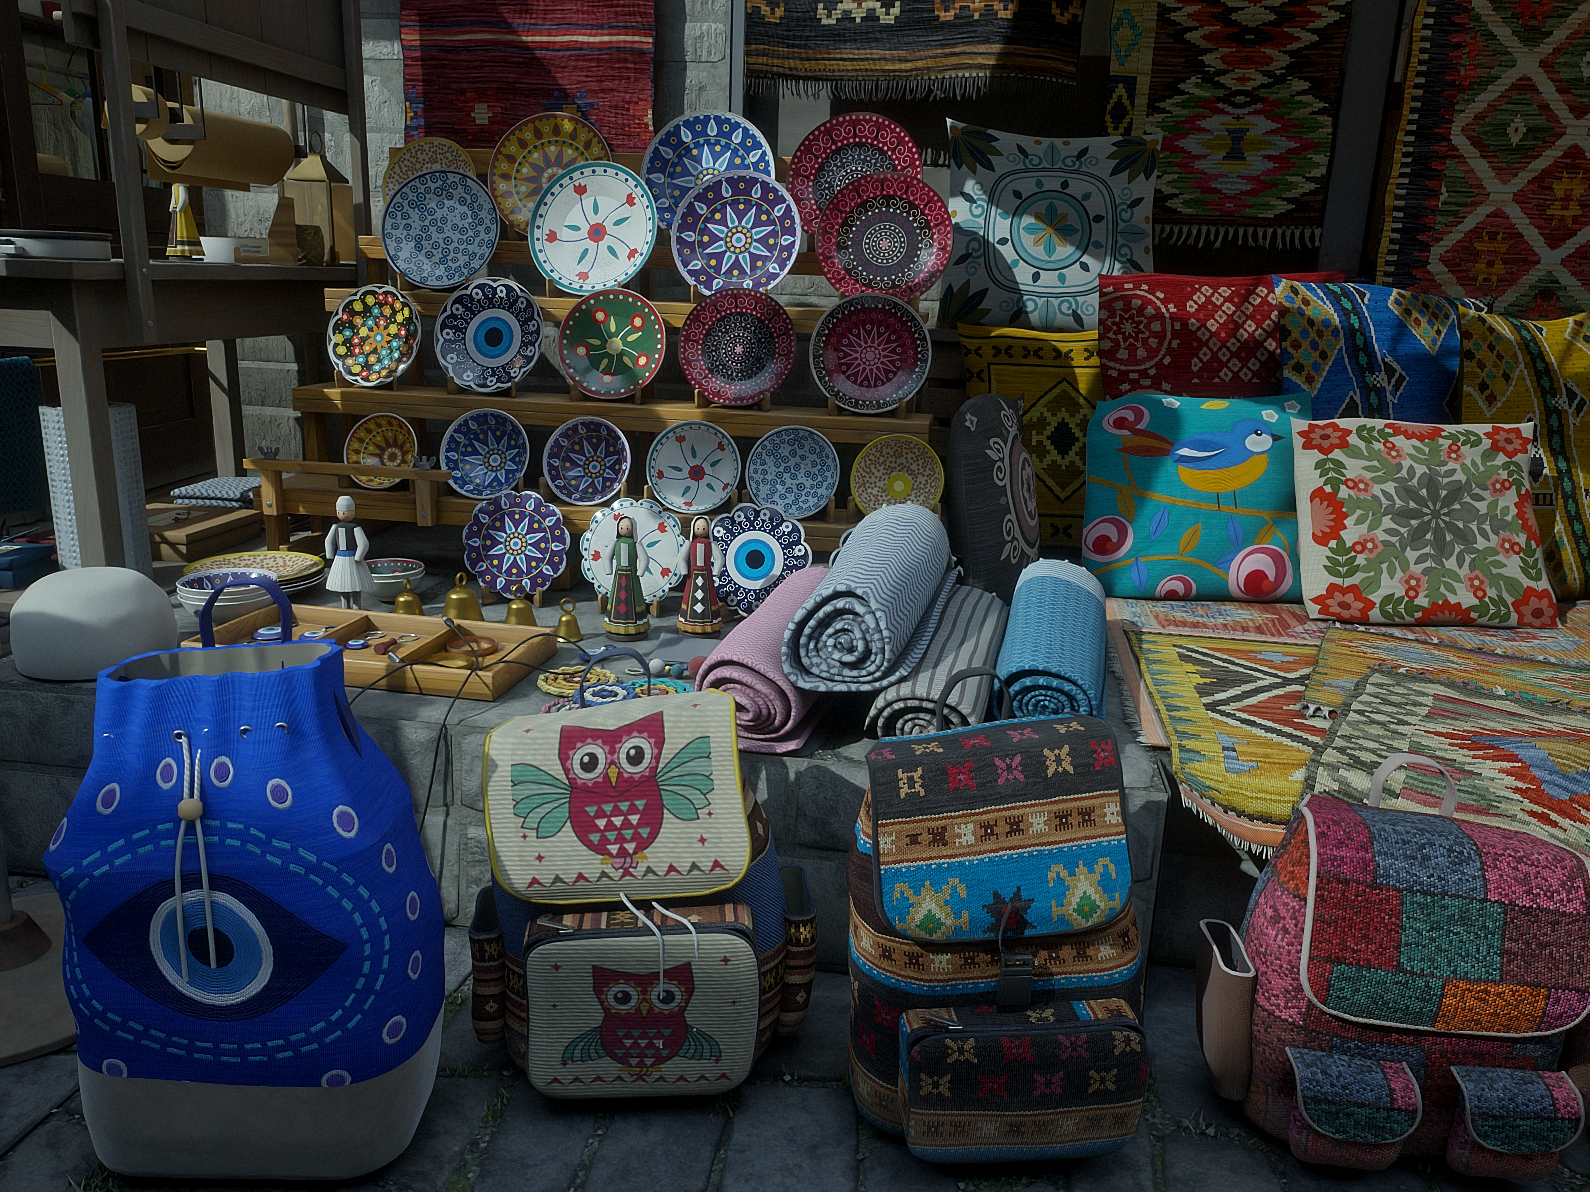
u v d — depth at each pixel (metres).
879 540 1.458
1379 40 2.235
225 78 2.021
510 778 1.076
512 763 1.082
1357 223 2.319
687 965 1.064
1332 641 1.751
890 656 1.258
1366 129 2.276
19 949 1.260
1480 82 2.199
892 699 1.246
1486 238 2.258
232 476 2.675
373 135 2.584
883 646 1.261
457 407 2.003
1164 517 1.964
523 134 2.218
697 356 1.985
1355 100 2.266
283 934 0.933
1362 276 2.451
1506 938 1.029
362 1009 0.955
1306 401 2.054
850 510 1.835
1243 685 1.564
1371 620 1.883
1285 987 1.066
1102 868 1.027
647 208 2.067
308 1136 0.974
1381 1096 1.022
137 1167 0.991
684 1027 1.080
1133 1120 1.037
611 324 2.019
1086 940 1.040
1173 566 1.967
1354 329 2.077
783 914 1.157
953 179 2.292
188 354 4.111
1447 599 1.884
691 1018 1.077
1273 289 2.167
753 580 1.784
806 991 1.169
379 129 2.580
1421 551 1.889
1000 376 2.268
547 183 2.225
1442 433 1.933
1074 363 2.246
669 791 1.096
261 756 0.942
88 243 1.792
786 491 1.898
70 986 0.958
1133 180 2.241
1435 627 1.897
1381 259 2.299
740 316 1.987
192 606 1.620
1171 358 2.130
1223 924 1.166
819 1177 1.051
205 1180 1.023
